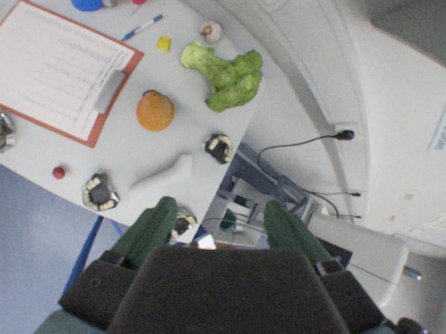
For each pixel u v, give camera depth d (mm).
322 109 347
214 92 276
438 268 696
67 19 144
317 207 717
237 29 287
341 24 140
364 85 233
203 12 268
